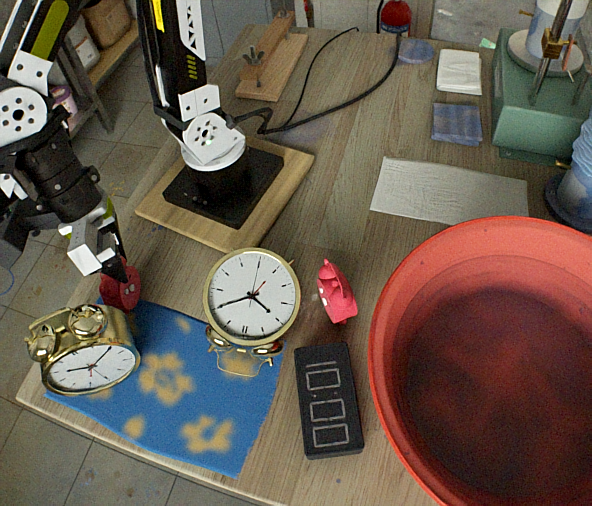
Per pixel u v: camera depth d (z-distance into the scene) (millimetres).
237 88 817
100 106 1940
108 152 1987
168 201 669
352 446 431
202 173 603
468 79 780
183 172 685
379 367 399
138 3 457
